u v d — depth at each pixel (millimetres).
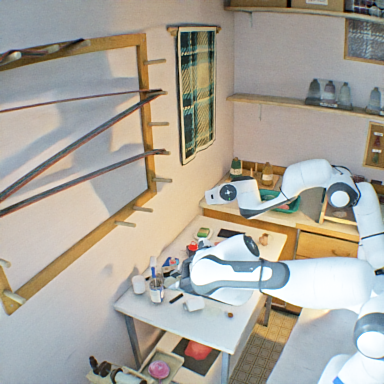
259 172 2605
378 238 1243
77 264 1251
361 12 1642
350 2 1798
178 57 1596
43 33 893
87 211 1256
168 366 1293
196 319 1430
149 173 1570
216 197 1485
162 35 1468
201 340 1331
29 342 1057
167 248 1901
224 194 1368
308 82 2173
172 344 1878
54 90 994
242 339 1896
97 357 1462
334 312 1433
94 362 1230
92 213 1285
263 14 2095
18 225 965
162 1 1403
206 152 2184
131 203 1486
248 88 2384
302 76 2173
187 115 1794
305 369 1177
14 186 858
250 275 707
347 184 1191
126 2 1192
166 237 1895
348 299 598
